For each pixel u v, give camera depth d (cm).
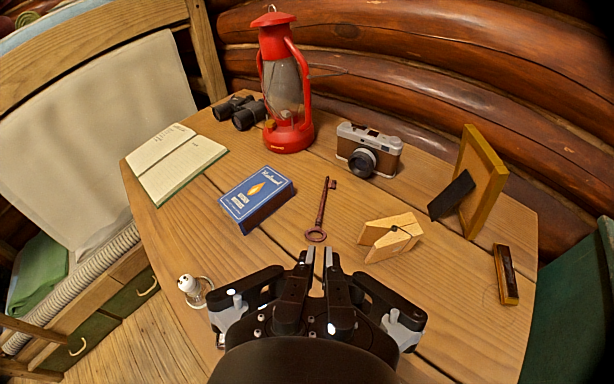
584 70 13.0
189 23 62.4
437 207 30.8
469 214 26.8
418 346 19.9
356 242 31.0
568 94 16.7
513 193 33.7
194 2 57.0
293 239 32.6
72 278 70.1
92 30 39.1
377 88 45.9
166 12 53.1
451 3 24.3
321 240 31.1
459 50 27.8
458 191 27.0
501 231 27.7
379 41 38.9
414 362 18.7
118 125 129.6
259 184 36.2
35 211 97.3
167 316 100.9
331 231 32.8
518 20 17.9
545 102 21.4
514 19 18.3
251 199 34.1
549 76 17.9
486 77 28.1
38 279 62.2
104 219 94.0
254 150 49.8
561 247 26.6
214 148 50.2
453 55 29.6
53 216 108.2
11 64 25.0
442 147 44.2
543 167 25.5
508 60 22.0
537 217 30.2
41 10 52.4
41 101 76.6
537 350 19.2
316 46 54.7
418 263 27.2
